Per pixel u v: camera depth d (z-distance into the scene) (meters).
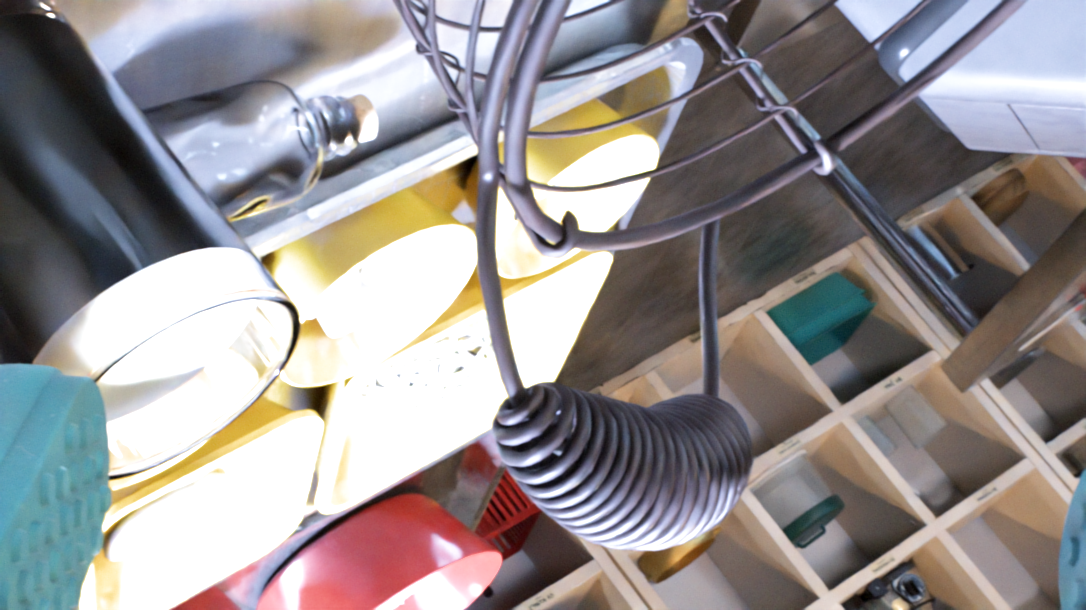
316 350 0.642
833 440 4.280
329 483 0.751
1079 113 1.423
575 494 0.302
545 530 4.043
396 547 0.914
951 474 4.565
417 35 0.322
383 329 0.656
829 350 4.637
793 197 3.779
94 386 0.151
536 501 0.310
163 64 0.466
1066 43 1.365
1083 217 1.896
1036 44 1.376
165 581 0.755
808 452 4.312
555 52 0.611
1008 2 0.386
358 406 0.781
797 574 3.997
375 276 0.611
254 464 0.742
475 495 1.003
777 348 4.293
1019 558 4.494
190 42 0.465
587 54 0.629
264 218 0.559
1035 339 2.142
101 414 0.155
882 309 4.474
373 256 0.568
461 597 1.036
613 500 0.305
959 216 4.669
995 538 4.523
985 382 4.357
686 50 0.621
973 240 4.668
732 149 3.246
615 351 3.944
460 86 0.587
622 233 0.355
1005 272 4.624
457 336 0.728
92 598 0.686
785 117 0.398
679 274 3.736
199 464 0.639
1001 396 4.347
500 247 0.632
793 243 4.114
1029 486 4.321
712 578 4.290
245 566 0.822
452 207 0.668
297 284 0.578
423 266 0.646
